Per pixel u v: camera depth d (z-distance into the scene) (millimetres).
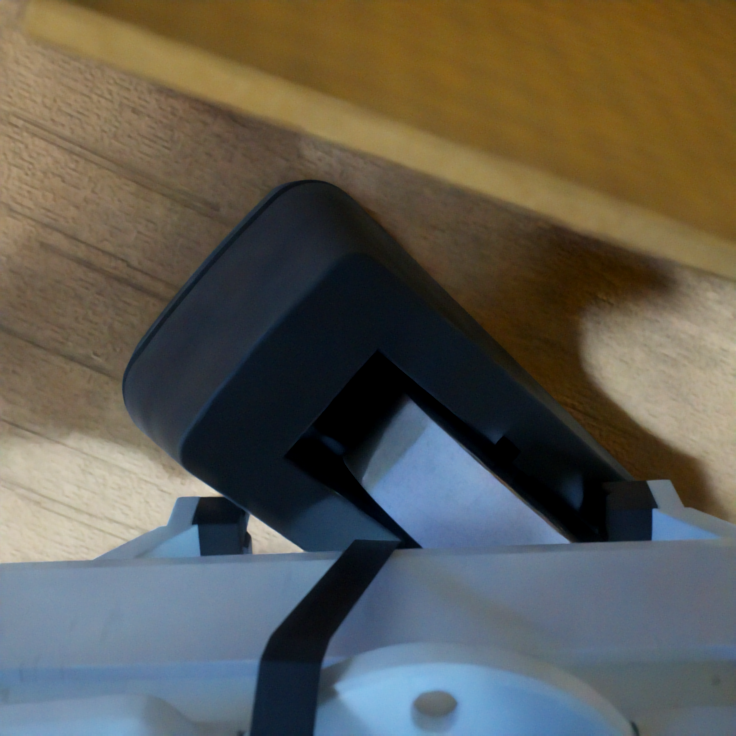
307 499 256
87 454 300
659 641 199
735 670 195
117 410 299
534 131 113
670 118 131
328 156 295
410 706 171
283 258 248
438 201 302
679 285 317
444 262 305
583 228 109
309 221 252
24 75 279
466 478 254
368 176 297
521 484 311
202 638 206
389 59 113
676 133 128
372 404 298
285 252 249
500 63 124
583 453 278
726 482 332
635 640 200
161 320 273
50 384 295
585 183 108
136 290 294
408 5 128
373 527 265
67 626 212
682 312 319
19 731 167
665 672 196
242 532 273
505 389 264
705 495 332
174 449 240
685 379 323
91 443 300
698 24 170
